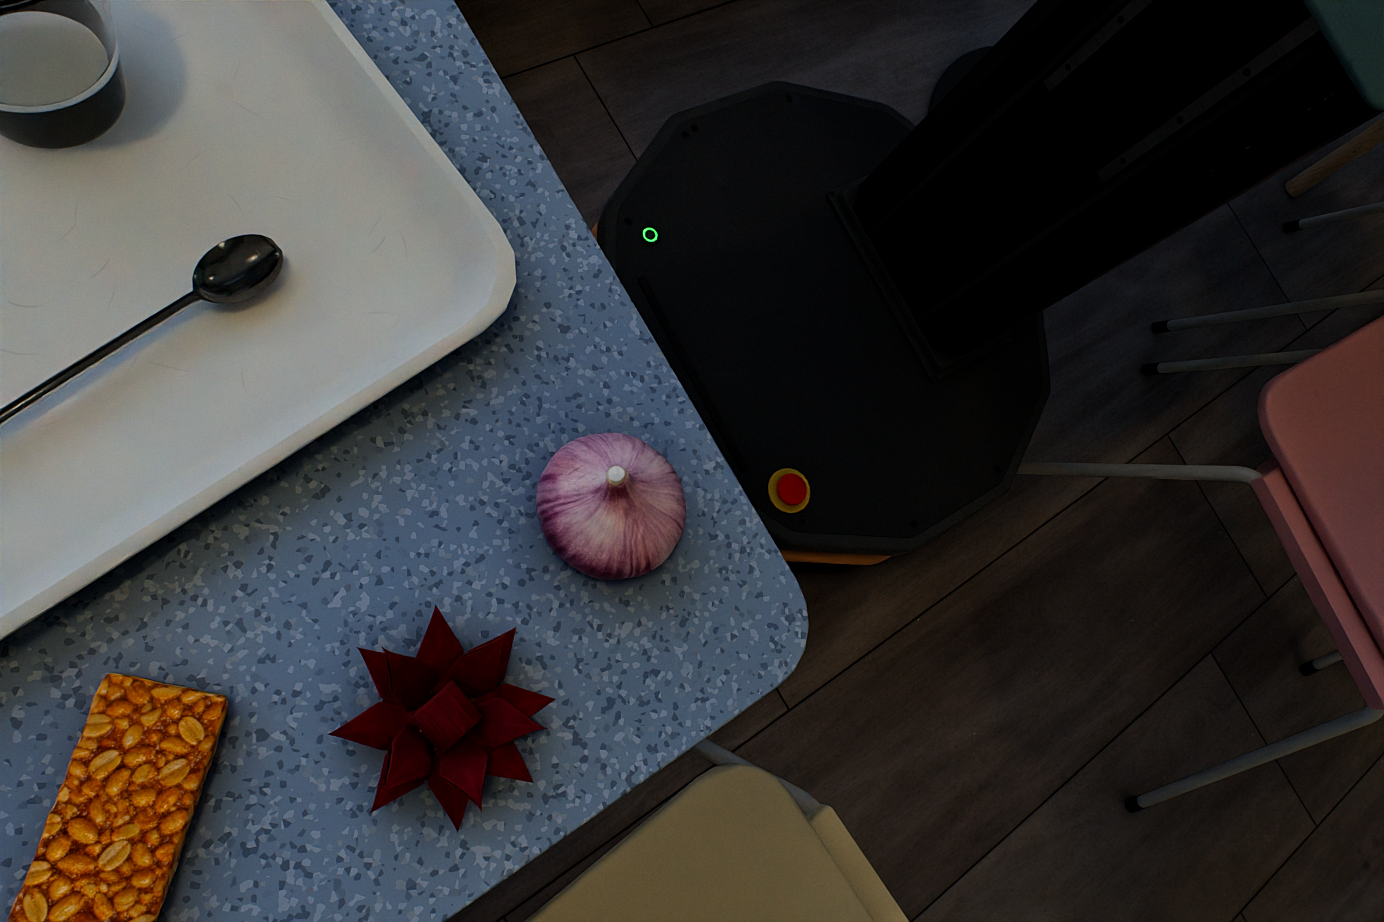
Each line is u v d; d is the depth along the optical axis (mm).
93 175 395
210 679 368
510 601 411
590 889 657
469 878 380
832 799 1215
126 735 342
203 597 374
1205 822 1385
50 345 375
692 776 1166
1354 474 989
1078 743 1349
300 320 408
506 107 466
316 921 360
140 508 370
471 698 395
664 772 1156
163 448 379
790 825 712
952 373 1114
